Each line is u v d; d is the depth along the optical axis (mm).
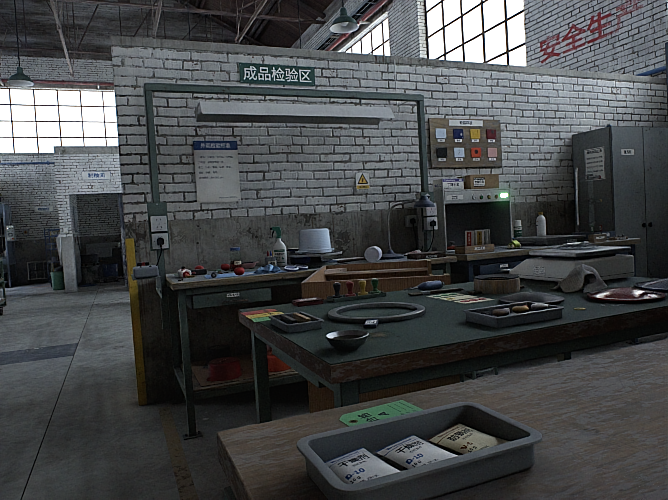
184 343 2814
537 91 4650
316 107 3356
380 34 11078
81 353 5106
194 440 2797
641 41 5525
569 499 465
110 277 13227
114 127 15327
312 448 550
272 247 3749
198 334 3564
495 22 7819
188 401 2829
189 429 2833
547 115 4699
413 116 4171
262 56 3695
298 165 3814
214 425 2998
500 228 4151
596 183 4576
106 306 8536
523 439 516
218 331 3615
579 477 503
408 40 9766
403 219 4152
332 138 3911
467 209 4327
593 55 6090
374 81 4033
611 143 4409
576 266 1768
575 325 1208
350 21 7905
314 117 3526
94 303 9030
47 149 14673
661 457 531
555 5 6543
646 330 1346
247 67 3649
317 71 3854
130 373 4250
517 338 1143
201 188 3547
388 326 1290
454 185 4001
